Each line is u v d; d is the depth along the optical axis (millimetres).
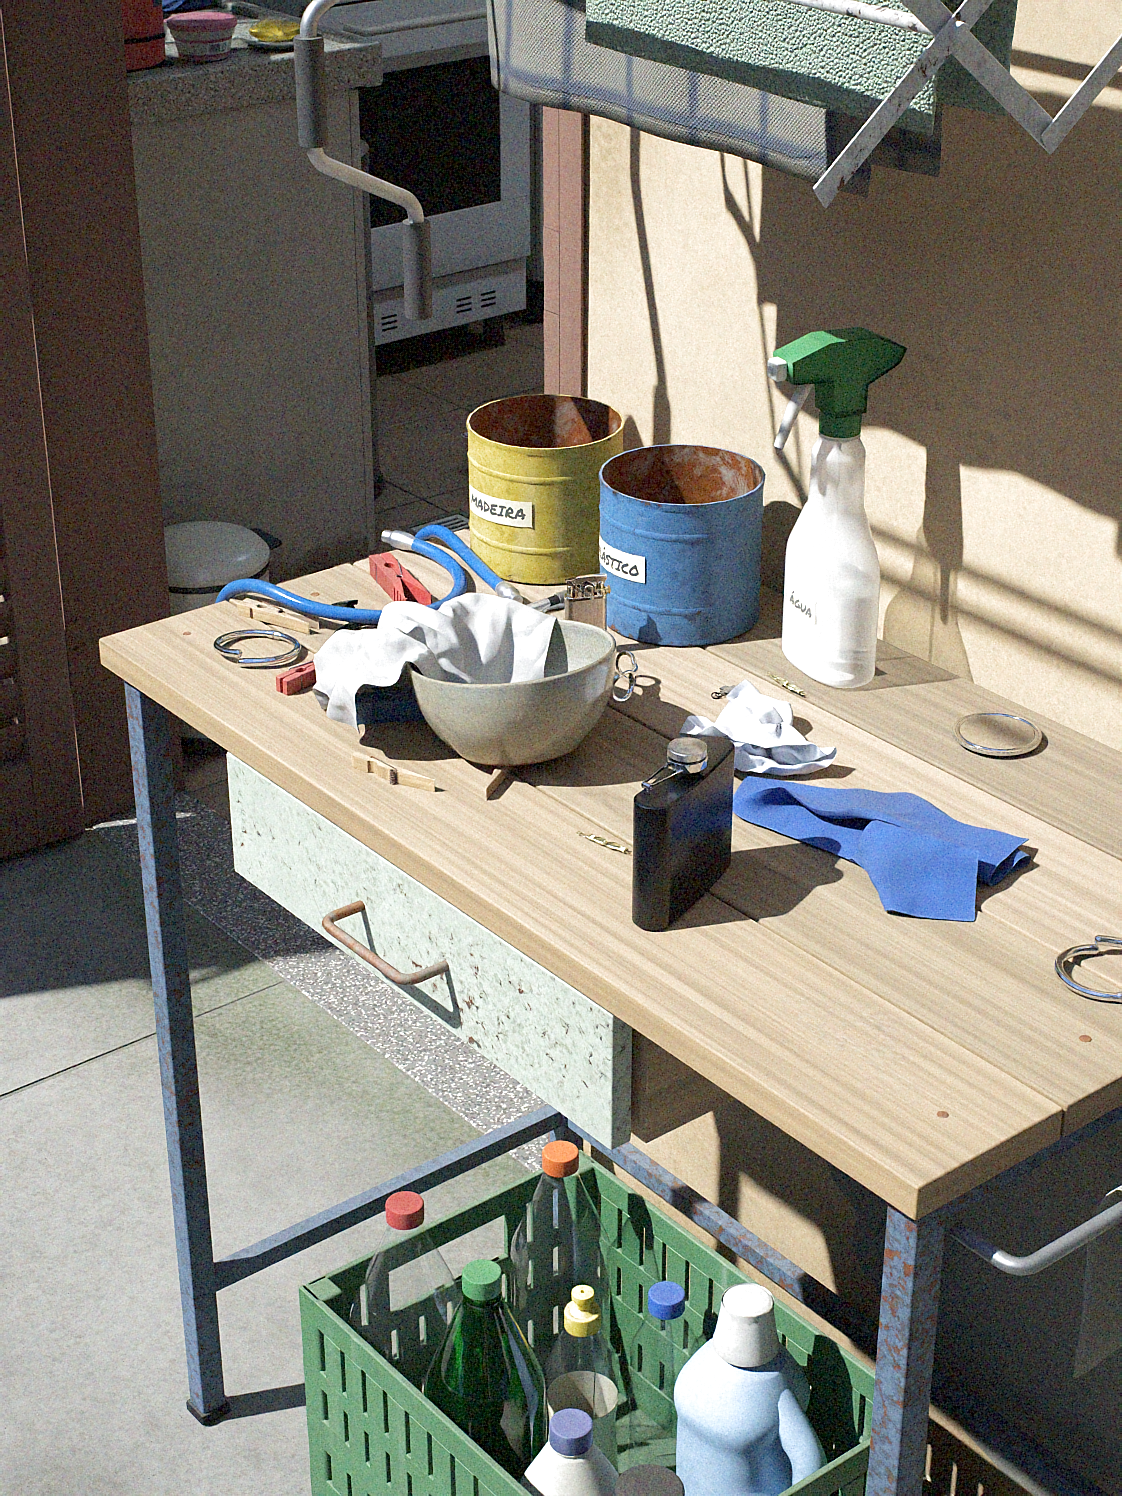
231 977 3001
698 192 2000
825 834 1687
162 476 3537
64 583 3169
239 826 1876
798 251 1927
